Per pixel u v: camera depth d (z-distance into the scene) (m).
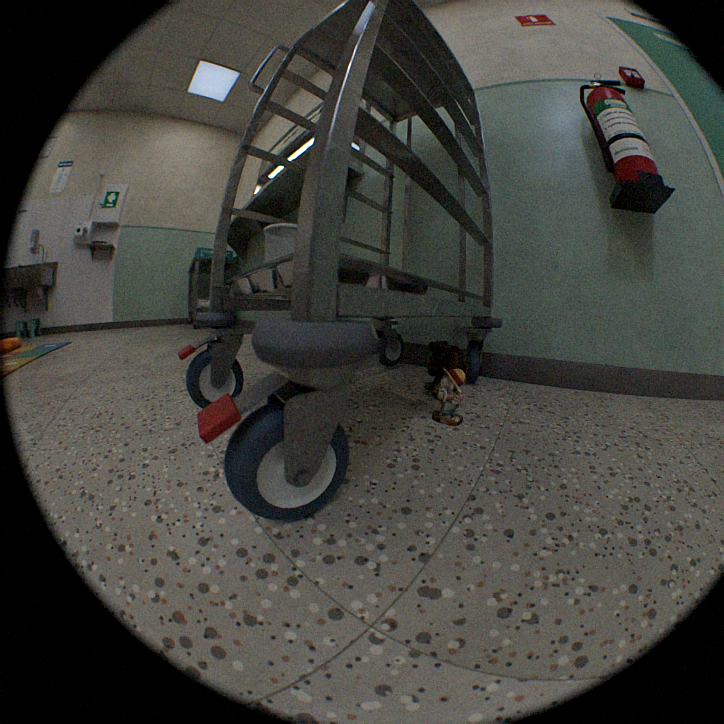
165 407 0.284
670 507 0.076
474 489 0.217
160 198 1.417
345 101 0.123
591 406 0.407
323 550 0.129
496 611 0.067
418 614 0.074
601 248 0.470
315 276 0.135
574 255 0.523
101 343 0.570
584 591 0.055
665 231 0.323
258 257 1.649
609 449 0.235
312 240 0.131
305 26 0.631
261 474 0.136
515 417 0.402
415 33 0.211
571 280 0.537
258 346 0.115
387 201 0.740
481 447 0.308
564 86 0.379
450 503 0.198
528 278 0.611
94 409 0.148
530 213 0.582
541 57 0.368
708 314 0.245
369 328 0.148
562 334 0.564
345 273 0.216
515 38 0.381
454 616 0.070
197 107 1.134
